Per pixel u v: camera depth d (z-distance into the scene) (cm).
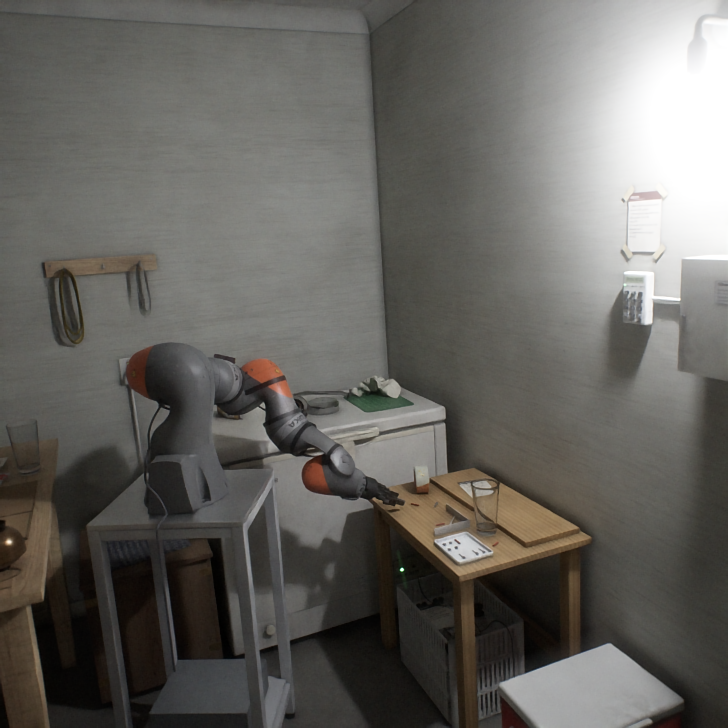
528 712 173.7
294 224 300.9
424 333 290.1
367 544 265.0
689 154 155.6
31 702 152.1
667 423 172.3
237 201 289.4
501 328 235.1
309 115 295.3
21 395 269.4
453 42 238.8
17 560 157.5
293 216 300.1
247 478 201.5
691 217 157.2
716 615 167.1
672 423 170.8
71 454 280.5
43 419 274.0
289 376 312.2
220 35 275.7
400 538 270.6
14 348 265.6
